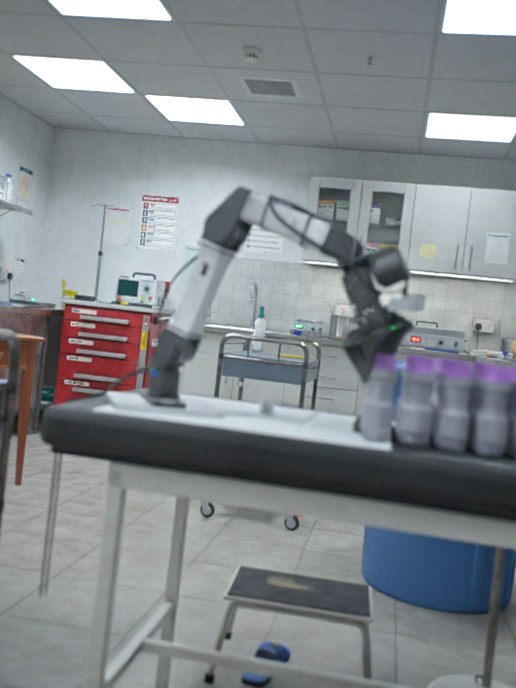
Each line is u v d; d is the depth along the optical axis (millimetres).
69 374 5608
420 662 2353
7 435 1979
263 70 4264
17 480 3980
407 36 3580
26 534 3185
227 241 1535
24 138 5803
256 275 5960
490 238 5373
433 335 5331
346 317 5843
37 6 3732
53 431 1446
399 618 2700
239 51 4016
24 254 5998
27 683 1962
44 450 5006
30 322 5363
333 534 3715
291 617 2593
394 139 5417
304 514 1387
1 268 5623
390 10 3321
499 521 1331
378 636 2516
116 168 6159
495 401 1396
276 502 1396
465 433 1409
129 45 4117
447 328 5718
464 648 2503
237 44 3919
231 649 2289
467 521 1339
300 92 4587
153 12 3632
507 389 1395
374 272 1442
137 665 2122
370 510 1367
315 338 5268
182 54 4161
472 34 3478
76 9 3708
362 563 3095
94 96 5185
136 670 2092
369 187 5513
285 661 2233
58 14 3797
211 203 6028
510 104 4394
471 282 5689
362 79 4236
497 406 1397
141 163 6124
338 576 3084
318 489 1386
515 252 5346
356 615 2047
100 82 4847
